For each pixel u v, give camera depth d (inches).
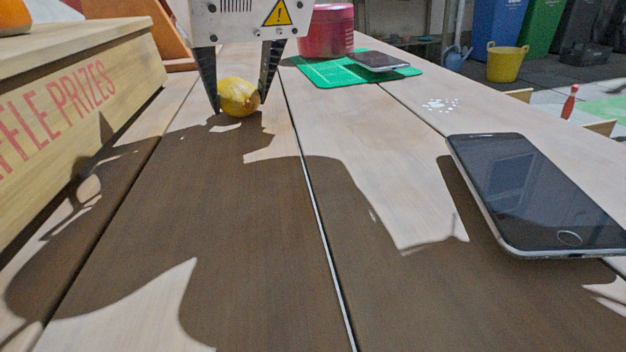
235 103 13.16
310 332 5.28
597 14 150.77
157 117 14.70
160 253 7.03
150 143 12.19
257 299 5.89
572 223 6.25
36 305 5.97
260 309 5.70
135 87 14.42
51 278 6.53
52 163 8.44
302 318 5.51
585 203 6.77
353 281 6.15
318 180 9.38
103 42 11.99
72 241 7.49
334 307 5.67
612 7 150.60
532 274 6.12
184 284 6.26
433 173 9.45
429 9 137.81
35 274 6.65
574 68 129.23
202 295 6.01
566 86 109.12
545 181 7.55
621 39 145.66
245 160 10.66
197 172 10.09
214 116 14.49
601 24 153.29
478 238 7.02
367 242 7.06
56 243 7.46
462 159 8.63
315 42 22.76
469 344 5.00
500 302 5.62
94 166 10.74
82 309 5.86
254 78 20.28
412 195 8.53
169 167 10.46
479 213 7.76
